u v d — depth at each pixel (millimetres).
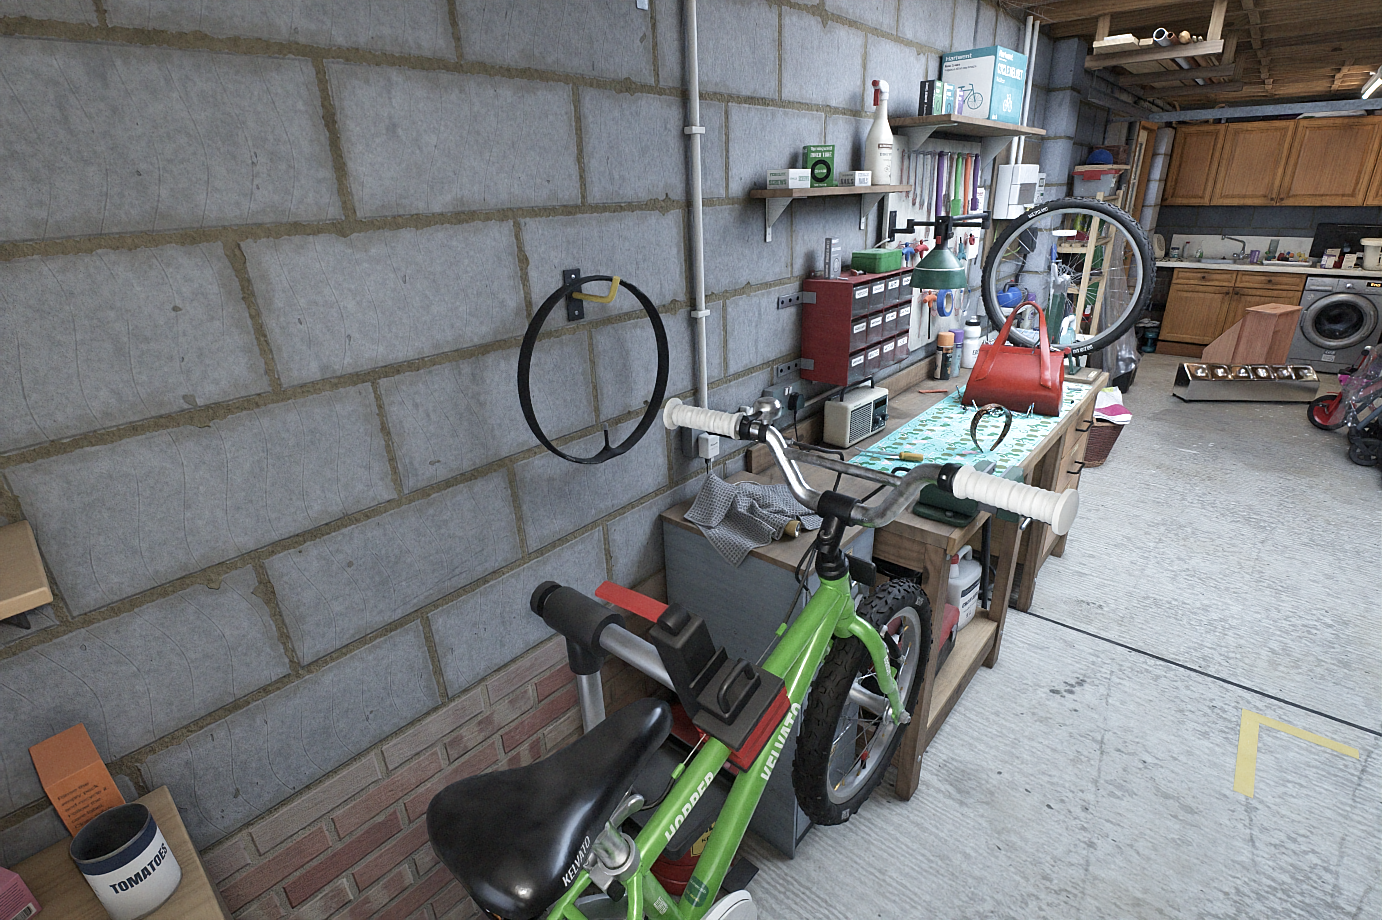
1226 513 3376
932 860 1704
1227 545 3084
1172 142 6009
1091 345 2617
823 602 758
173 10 737
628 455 1501
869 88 1924
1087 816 1799
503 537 1283
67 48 678
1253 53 3731
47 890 765
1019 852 1712
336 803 1135
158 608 865
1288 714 2097
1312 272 5464
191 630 902
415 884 1312
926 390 2572
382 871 1242
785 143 1677
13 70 652
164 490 841
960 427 2190
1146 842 1716
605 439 1347
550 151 1162
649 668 753
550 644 1450
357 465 1030
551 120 1149
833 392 2144
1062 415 2261
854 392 2115
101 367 764
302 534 989
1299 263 5581
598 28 1177
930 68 2190
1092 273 3877
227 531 909
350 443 1014
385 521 1088
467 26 999
